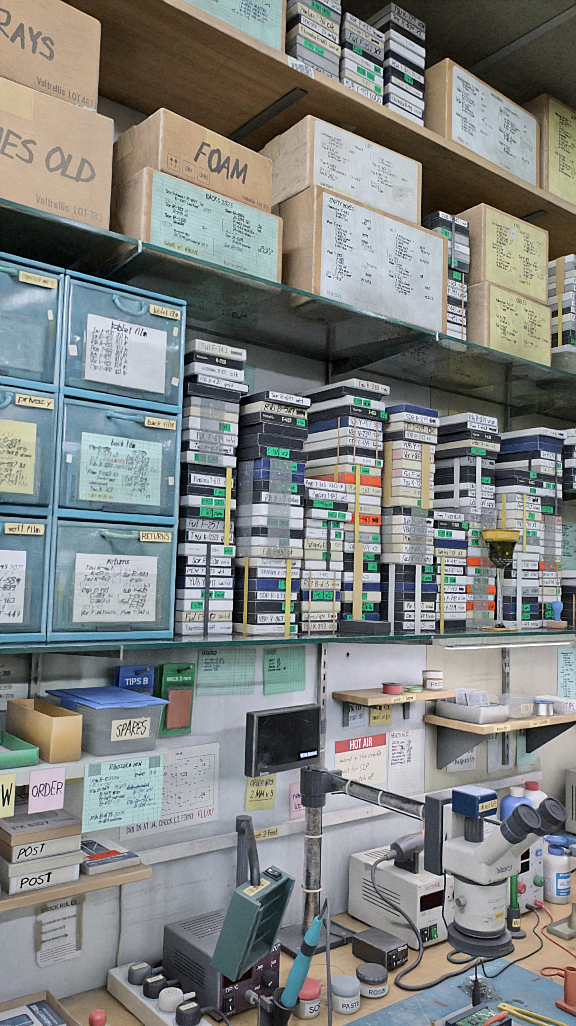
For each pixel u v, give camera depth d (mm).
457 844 1251
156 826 1444
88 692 1223
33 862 1095
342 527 1470
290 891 1228
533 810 1177
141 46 1298
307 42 1403
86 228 1086
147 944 1425
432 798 1315
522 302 1729
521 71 1842
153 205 1188
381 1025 1268
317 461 1572
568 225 1898
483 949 1207
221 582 1315
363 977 1357
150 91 1418
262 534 1325
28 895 1080
